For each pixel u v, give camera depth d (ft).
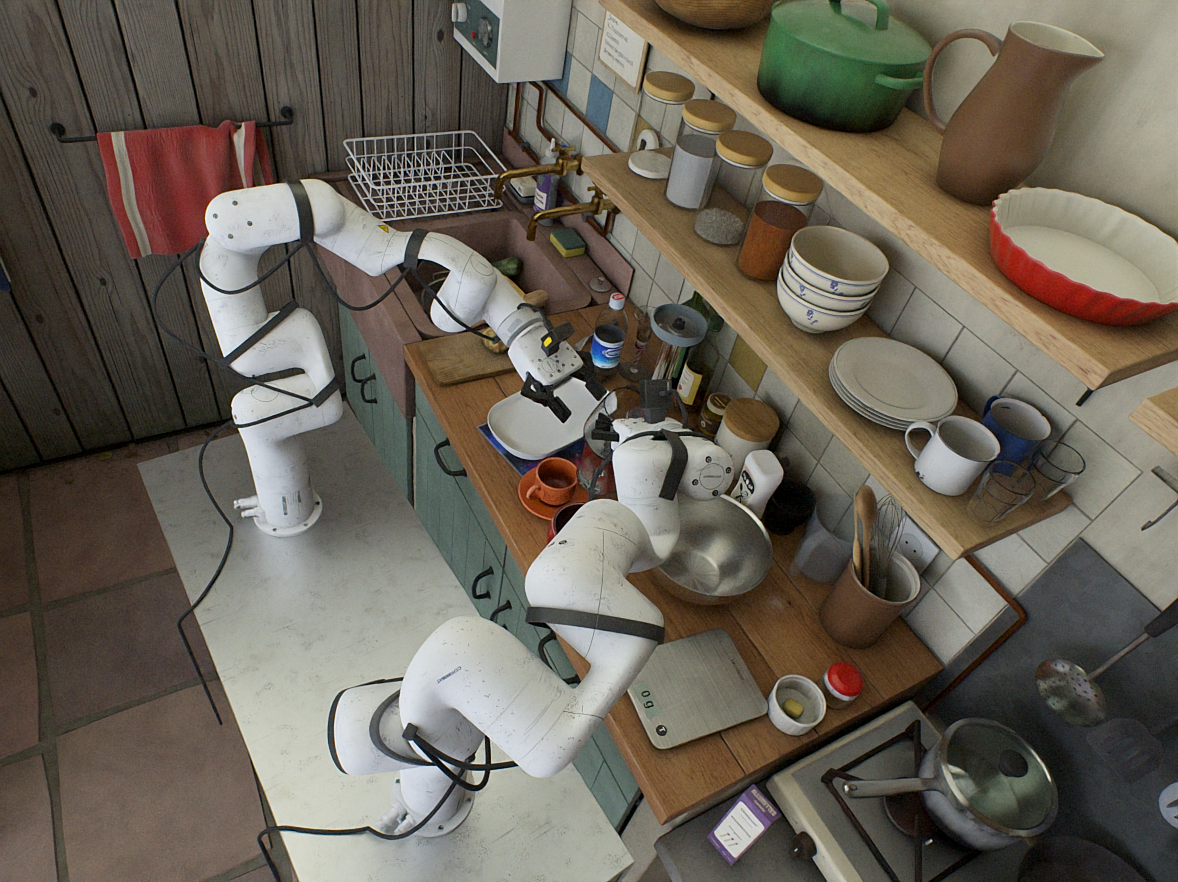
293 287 8.246
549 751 2.289
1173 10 2.906
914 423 3.620
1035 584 4.012
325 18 6.556
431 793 3.475
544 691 2.338
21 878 5.804
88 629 7.163
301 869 3.597
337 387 4.297
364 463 5.276
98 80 6.109
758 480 4.716
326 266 7.790
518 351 4.372
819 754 4.344
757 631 4.682
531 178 7.604
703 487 3.222
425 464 6.696
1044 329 2.770
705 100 4.819
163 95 6.392
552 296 7.132
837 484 5.125
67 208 6.659
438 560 4.839
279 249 7.840
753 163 4.412
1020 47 2.917
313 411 4.259
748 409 5.333
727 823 3.920
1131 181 3.172
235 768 6.538
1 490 8.026
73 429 8.235
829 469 5.154
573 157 7.018
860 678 4.336
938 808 3.962
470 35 6.766
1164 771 3.668
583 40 6.398
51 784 6.269
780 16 3.567
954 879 3.986
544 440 5.457
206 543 4.684
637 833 4.727
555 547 2.509
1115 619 3.687
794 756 4.381
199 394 8.607
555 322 6.419
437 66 7.280
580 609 2.400
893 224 3.211
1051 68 2.896
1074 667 3.707
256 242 3.824
